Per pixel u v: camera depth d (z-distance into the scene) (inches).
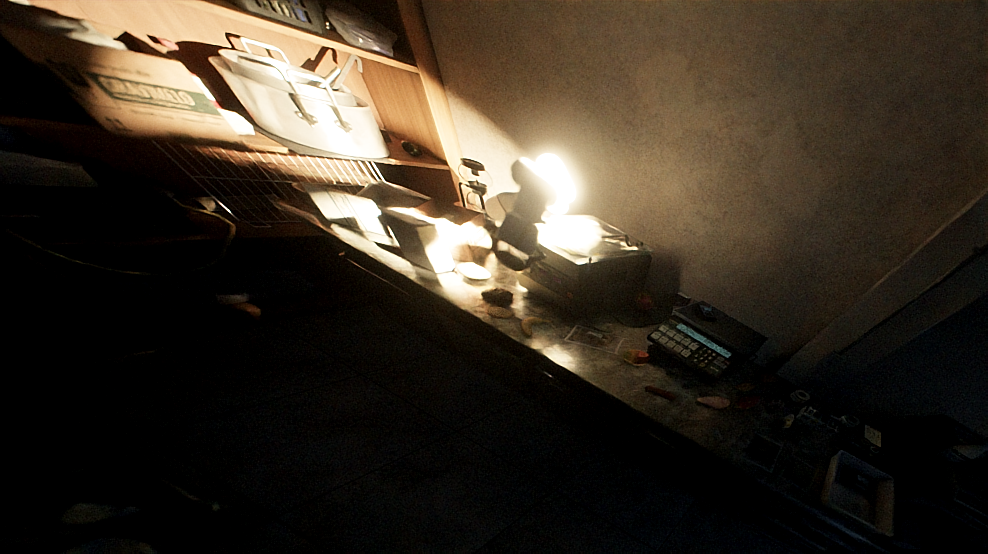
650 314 58.36
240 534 37.02
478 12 40.04
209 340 50.73
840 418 56.10
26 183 33.65
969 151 30.08
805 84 31.70
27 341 41.08
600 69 38.66
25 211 36.84
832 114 32.42
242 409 45.75
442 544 43.08
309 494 41.75
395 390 56.00
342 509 41.89
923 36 26.49
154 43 38.45
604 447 63.27
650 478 62.06
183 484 38.18
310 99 40.31
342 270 66.19
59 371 41.41
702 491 48.11
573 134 46.20
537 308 47.53
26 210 36.97
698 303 51.52
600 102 41.40
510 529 47.26
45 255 43.37
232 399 46.17
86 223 38.51
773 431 47.12
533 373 47.07
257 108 40.97
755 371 57.51
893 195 35.01
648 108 39.44
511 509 49.22
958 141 29.93
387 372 57.86
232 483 39.81
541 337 43.34
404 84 49.43
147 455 38.83
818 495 41.13
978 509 40.57
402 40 44.24
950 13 25.13
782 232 43.19
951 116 29.00
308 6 37.18
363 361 57.68
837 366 52.02
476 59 44.49
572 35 37.39
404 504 44.72
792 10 28.60
